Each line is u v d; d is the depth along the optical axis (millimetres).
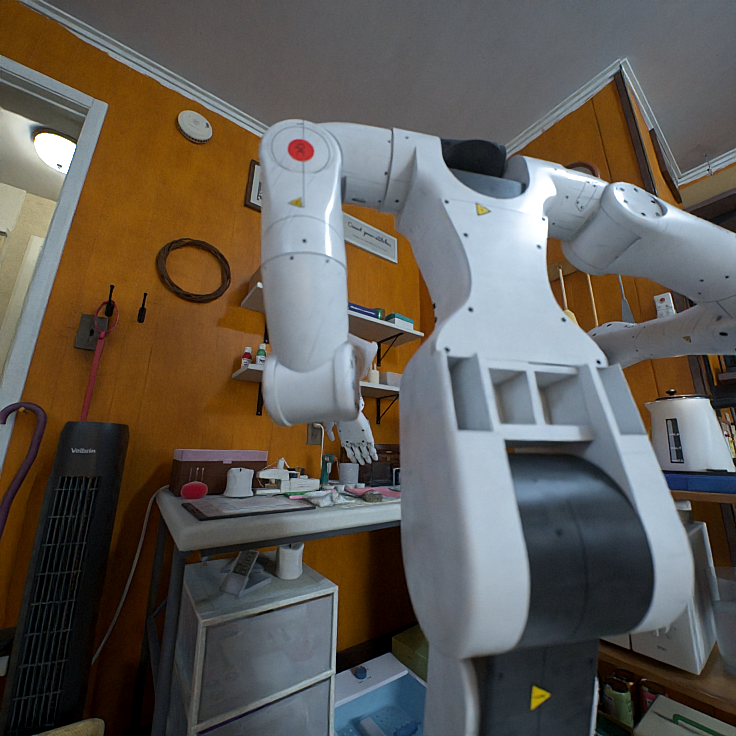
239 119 1464
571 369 316
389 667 1053
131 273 1103
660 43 1163
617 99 1228
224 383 1219
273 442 1287
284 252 312
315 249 316
